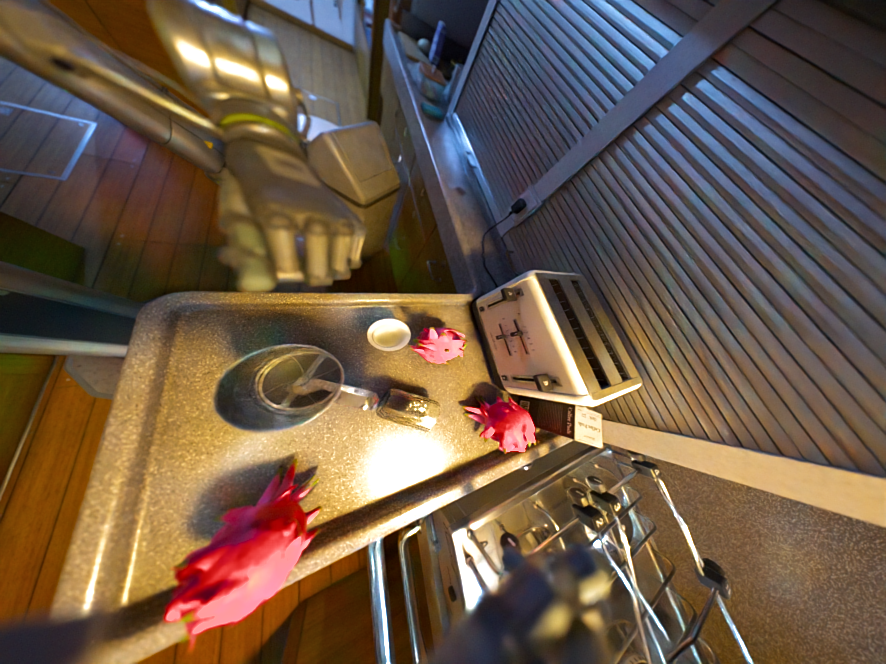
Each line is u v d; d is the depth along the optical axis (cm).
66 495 68.1
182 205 117.2
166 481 24.2
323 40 254.6
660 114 33.2
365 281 143.0
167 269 102.7
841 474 22.4
